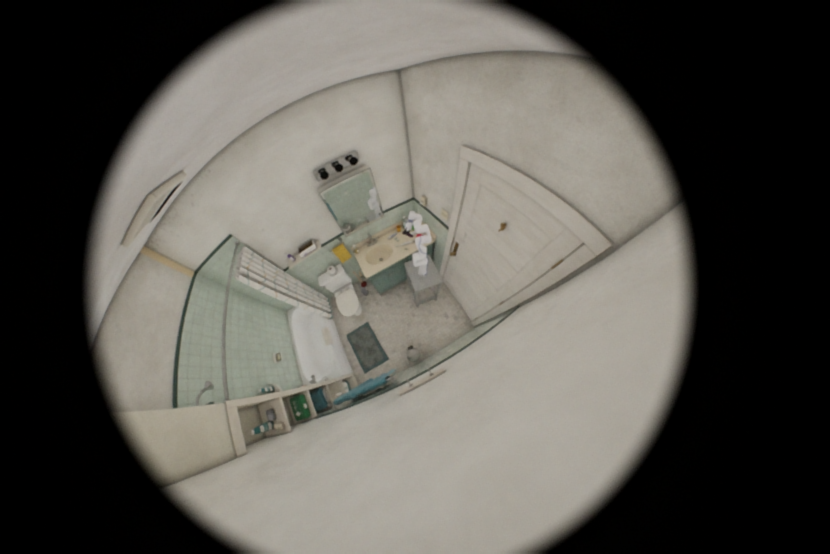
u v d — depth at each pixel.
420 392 0.614
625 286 0.157
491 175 0.745
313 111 0.720
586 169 0.287
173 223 0.661
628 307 0.121
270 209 1.173
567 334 0.242
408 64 0.496
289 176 1.042
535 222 0.650
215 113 0.154
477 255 1.373
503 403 0.212
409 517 0.079
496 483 0.080
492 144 0.599
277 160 0.886
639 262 0.147
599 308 0.200
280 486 0.171
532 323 0.506
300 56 0.133
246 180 0.860
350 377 2.119
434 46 0.228
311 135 0.862
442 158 1.018
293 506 0.114
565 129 0.267
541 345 0.302
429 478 0.131
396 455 0.220
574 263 0.511
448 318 2.345
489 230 1.055
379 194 1.650
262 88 0.193
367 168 1.220
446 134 0.815
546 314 0.464
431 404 0.414
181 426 0.250
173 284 0.795
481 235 1.174
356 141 1.058
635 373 0.057
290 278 1.856
